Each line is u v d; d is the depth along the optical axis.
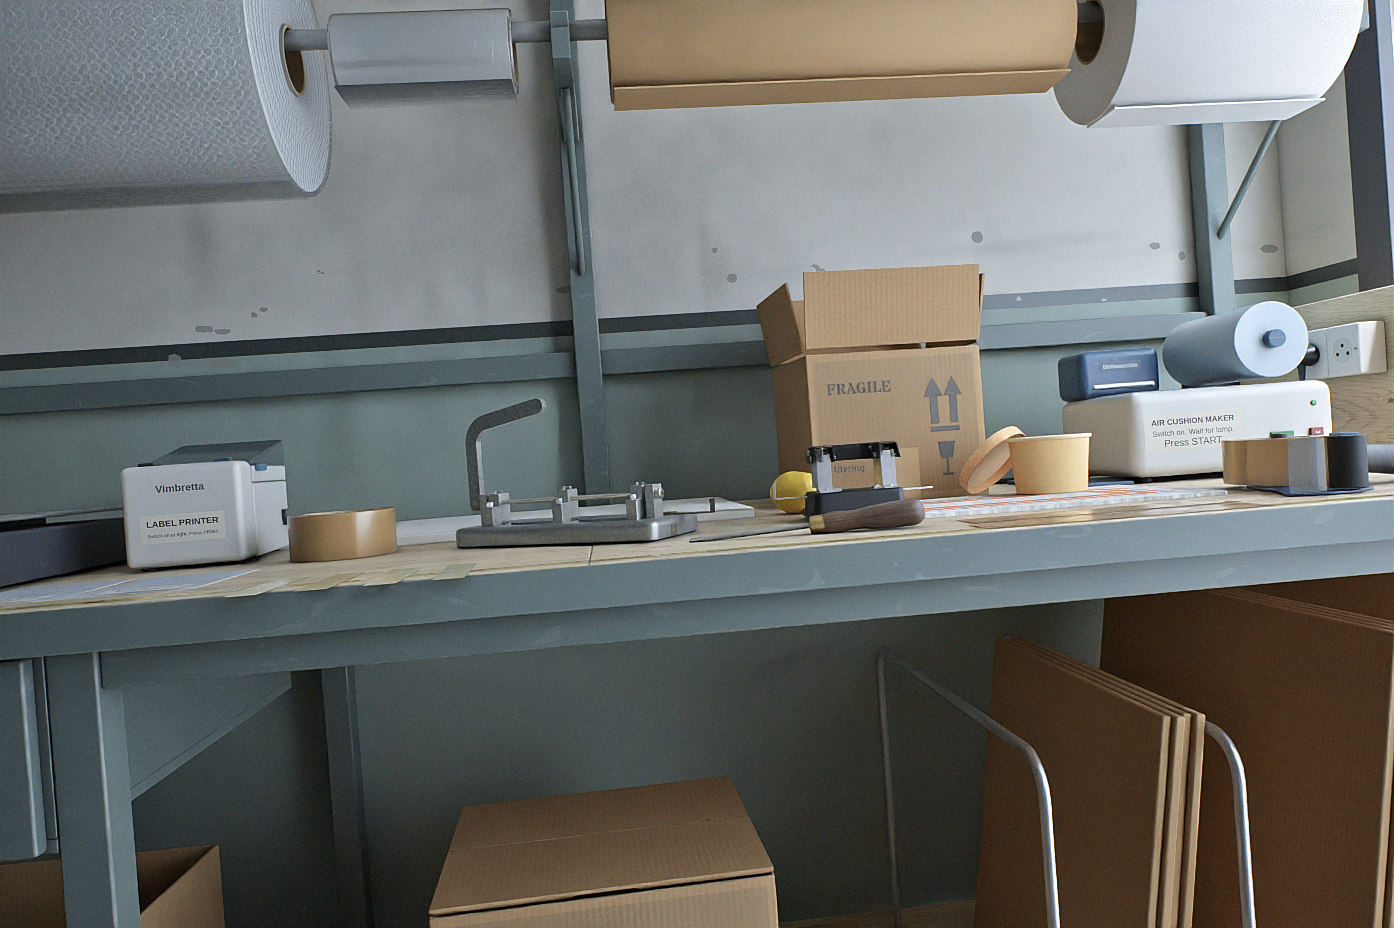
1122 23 1.226
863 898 1.622
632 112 1.587
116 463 1.517
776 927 1.026
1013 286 1.644
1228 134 1.677
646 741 1.590
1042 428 1.648
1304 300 1.647
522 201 1.571
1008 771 1.355
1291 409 1.261
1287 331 1.275
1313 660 1.062
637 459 1.588
